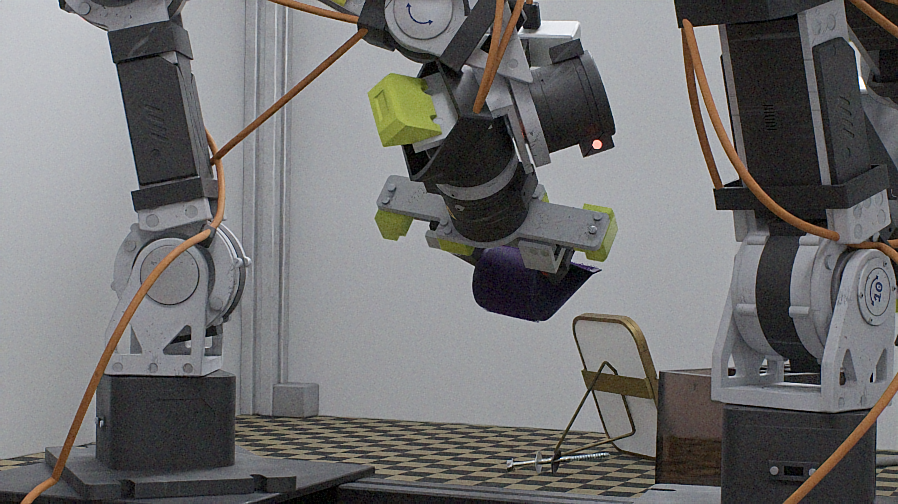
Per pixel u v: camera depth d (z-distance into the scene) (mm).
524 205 1087
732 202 927
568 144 1058
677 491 977
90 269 1590
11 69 1474
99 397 1074
